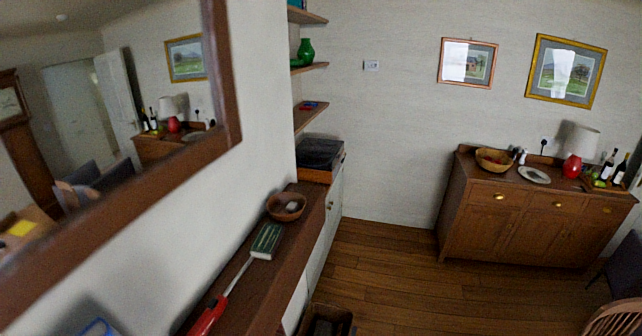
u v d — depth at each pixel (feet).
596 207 3.922
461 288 5.329
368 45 5.556
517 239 5.054
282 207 2.487
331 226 6.807
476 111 5.428
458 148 5.939
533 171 4.835
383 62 5.647
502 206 4.824
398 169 6.901
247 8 1.646
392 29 5.193
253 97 1.978
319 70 6.243
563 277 4.917
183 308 1.364
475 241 5.495
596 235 4.188
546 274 5.154
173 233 1.284
